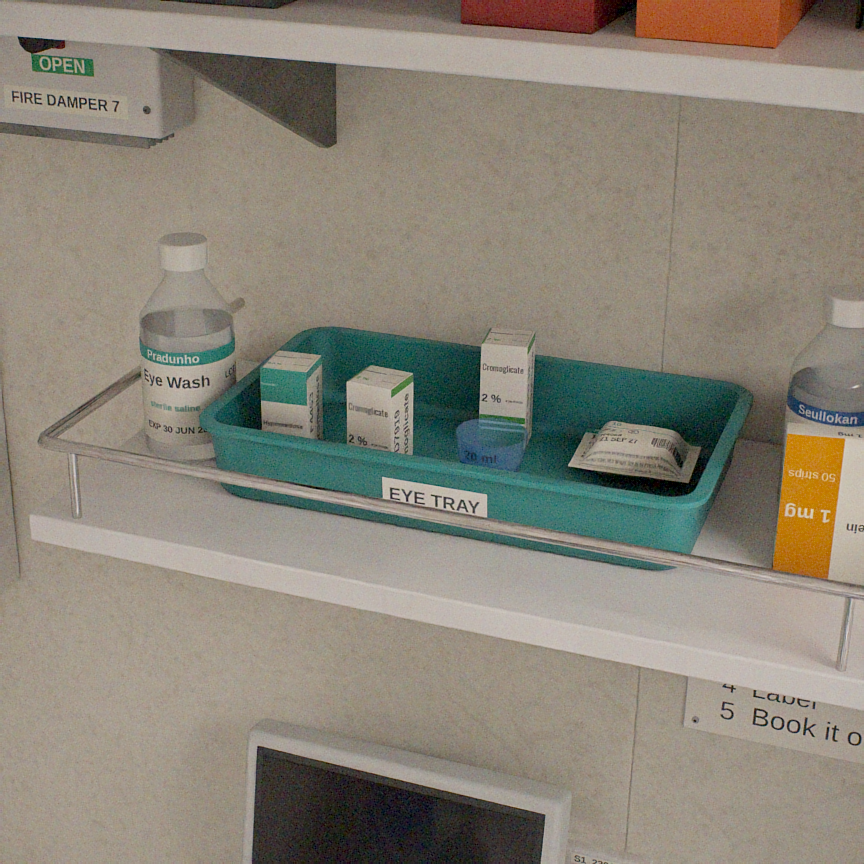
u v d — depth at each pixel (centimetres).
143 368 104.1
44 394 130.0
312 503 98.5
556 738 124.3
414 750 129.6
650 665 86.6
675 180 105.3
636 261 108.1
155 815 142.6
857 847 118.2
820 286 104.2
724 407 105.1
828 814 118.1
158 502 100.1
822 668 83.6
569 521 92.8
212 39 79.8
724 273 106.2
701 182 104.6
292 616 129.1
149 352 102.9
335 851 122.9
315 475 97.5
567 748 124.2
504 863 118.0
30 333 128.3
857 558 91.1
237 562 94.0
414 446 107.3
